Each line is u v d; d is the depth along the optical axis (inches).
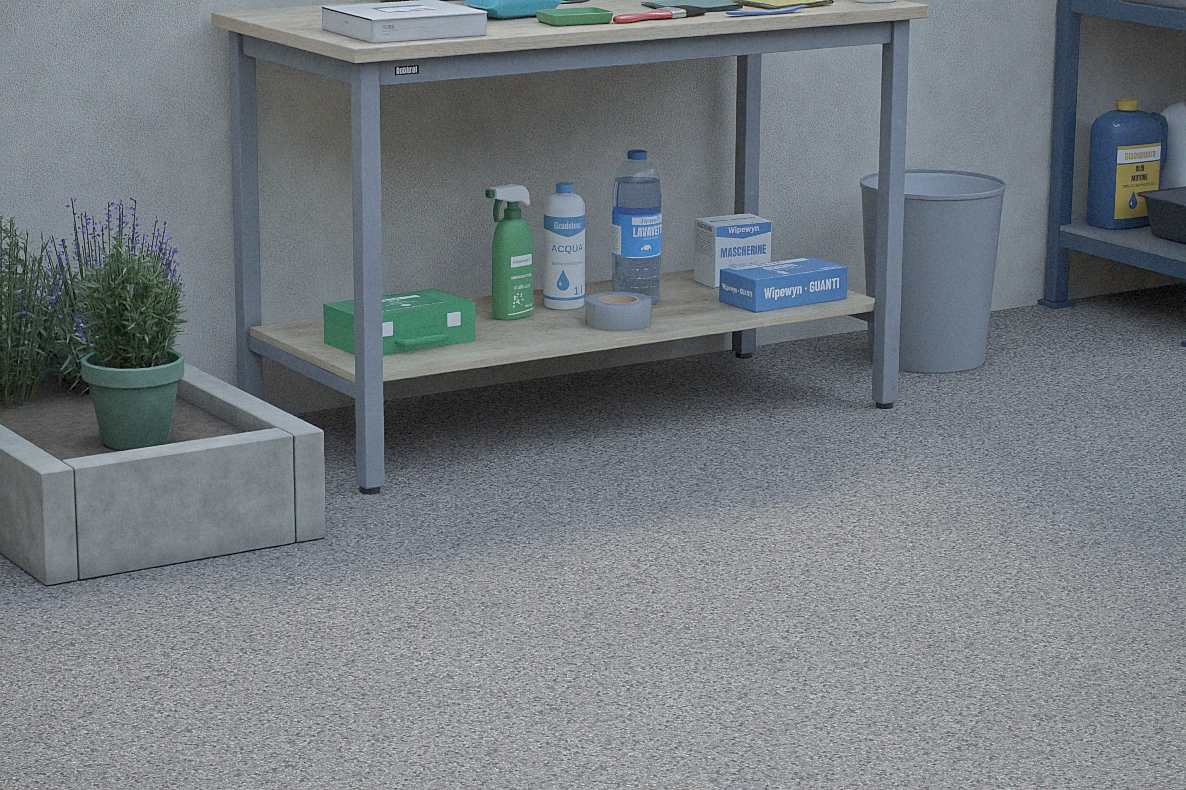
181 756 164.47
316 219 234.07
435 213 239.85
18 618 187.30
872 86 261.17
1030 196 273.99
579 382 247.35
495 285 230.98
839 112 259.82
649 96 248.61
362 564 198.66
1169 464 223.85
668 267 253.54
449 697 173.91
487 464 222.77
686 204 253.10
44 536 192.68
